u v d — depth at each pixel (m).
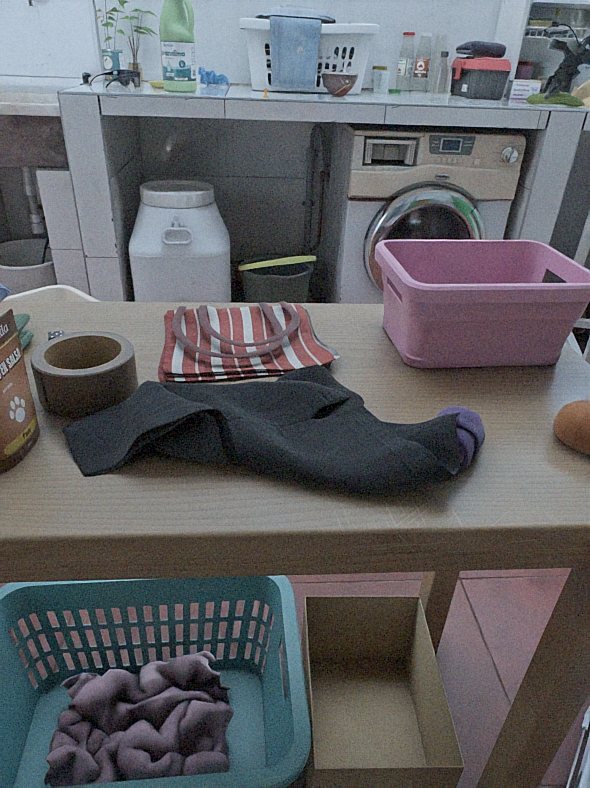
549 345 0.666
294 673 0.886
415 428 0.521
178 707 0.970
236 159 2.476
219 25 2.212
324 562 0.521
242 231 2.645
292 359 0.669
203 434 0.497
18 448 0.489
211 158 2.468
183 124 2.390
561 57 2.337
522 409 0.599
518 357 0.671
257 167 2.499
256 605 1.274
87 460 0.496
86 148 1.828
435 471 0.459
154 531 0.431
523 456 0.529
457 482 0.493
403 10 2.224
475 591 1.329
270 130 2.423
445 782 0.838
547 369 0.677
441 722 0.921
